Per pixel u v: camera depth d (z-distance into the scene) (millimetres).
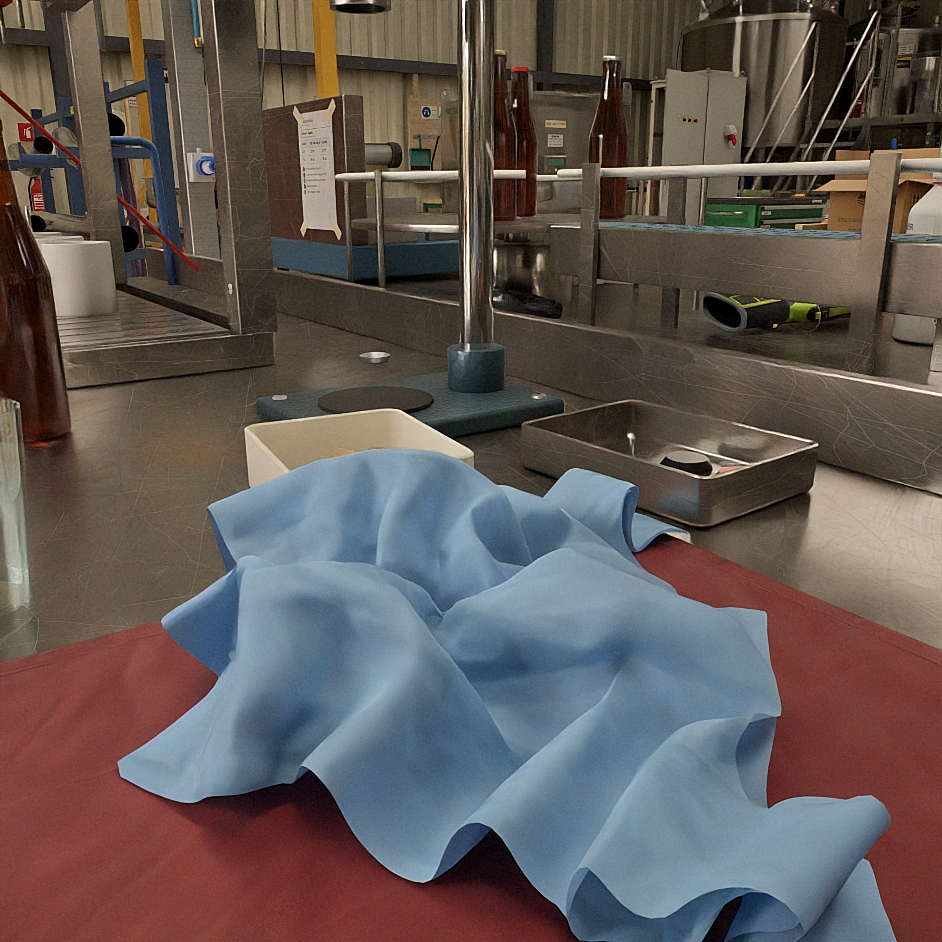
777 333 1095
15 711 310
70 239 1097
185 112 3168
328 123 1595
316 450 552
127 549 451
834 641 354
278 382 837
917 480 531
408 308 994
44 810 260
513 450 616
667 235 947
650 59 11275
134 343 845
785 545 451
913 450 530
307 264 1777
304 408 670
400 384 750
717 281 902
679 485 473
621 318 1228
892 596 394
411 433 546
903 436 533
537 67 10316
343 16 8909
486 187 678
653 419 619
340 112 1553
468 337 712
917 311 736
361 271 1638
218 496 528
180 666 339
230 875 235
